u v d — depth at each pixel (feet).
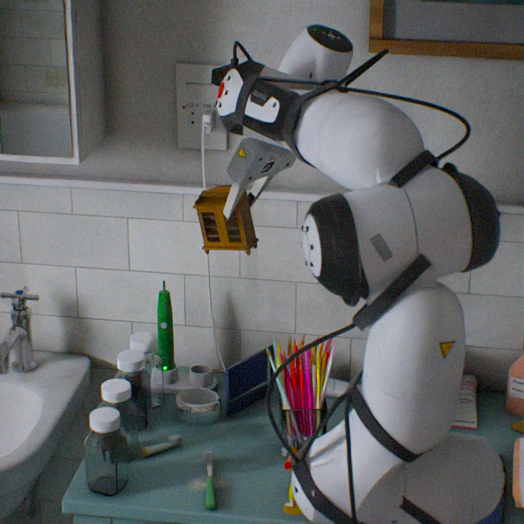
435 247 4.564
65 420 7.315
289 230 7.393
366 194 4.605
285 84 5.683
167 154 7.405
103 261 7.649
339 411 7.343
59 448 8.205
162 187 7.397
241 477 6.723
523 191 7.170
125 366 6.984
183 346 7.787
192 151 7.375
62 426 7.263
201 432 7.127
